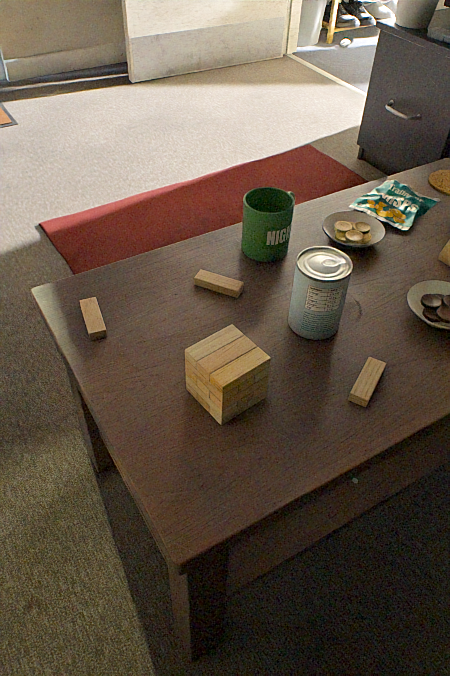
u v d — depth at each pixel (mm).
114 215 1791
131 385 726
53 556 1005
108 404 703
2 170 1993
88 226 1743
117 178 1973
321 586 979
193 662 889
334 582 984
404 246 964
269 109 2429
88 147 2135
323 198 1071
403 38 1717
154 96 2500
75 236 1703
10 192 1888
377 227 969
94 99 2460
